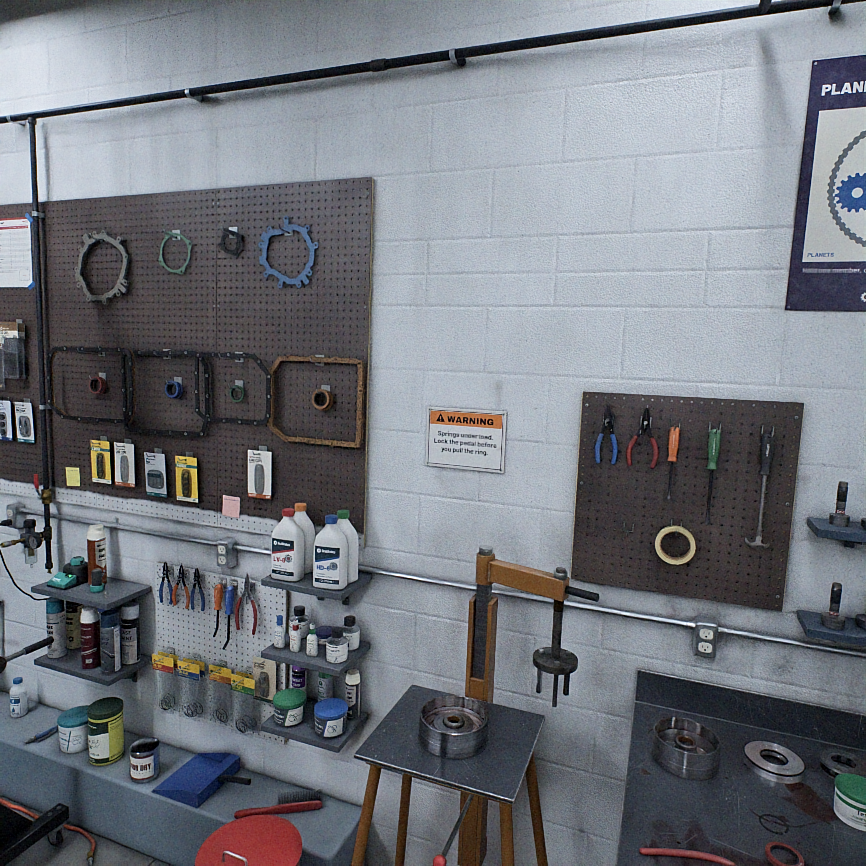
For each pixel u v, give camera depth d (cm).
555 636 169.3
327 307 204.6
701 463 168.0
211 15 211.9
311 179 204.4
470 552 197.2
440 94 186.3
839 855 126.7
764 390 163.2
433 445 197.4
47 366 244.5
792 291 158.5
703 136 162.5
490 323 187.7
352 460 206.8
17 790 249.9
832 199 153.5
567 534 185.5
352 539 198.8
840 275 154.5
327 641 198.6
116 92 229.5
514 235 182.6
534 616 191.7
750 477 164.0
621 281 173.2
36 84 243.0
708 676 175.2
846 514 159.3
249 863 178.2
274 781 232.0
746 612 170.0
